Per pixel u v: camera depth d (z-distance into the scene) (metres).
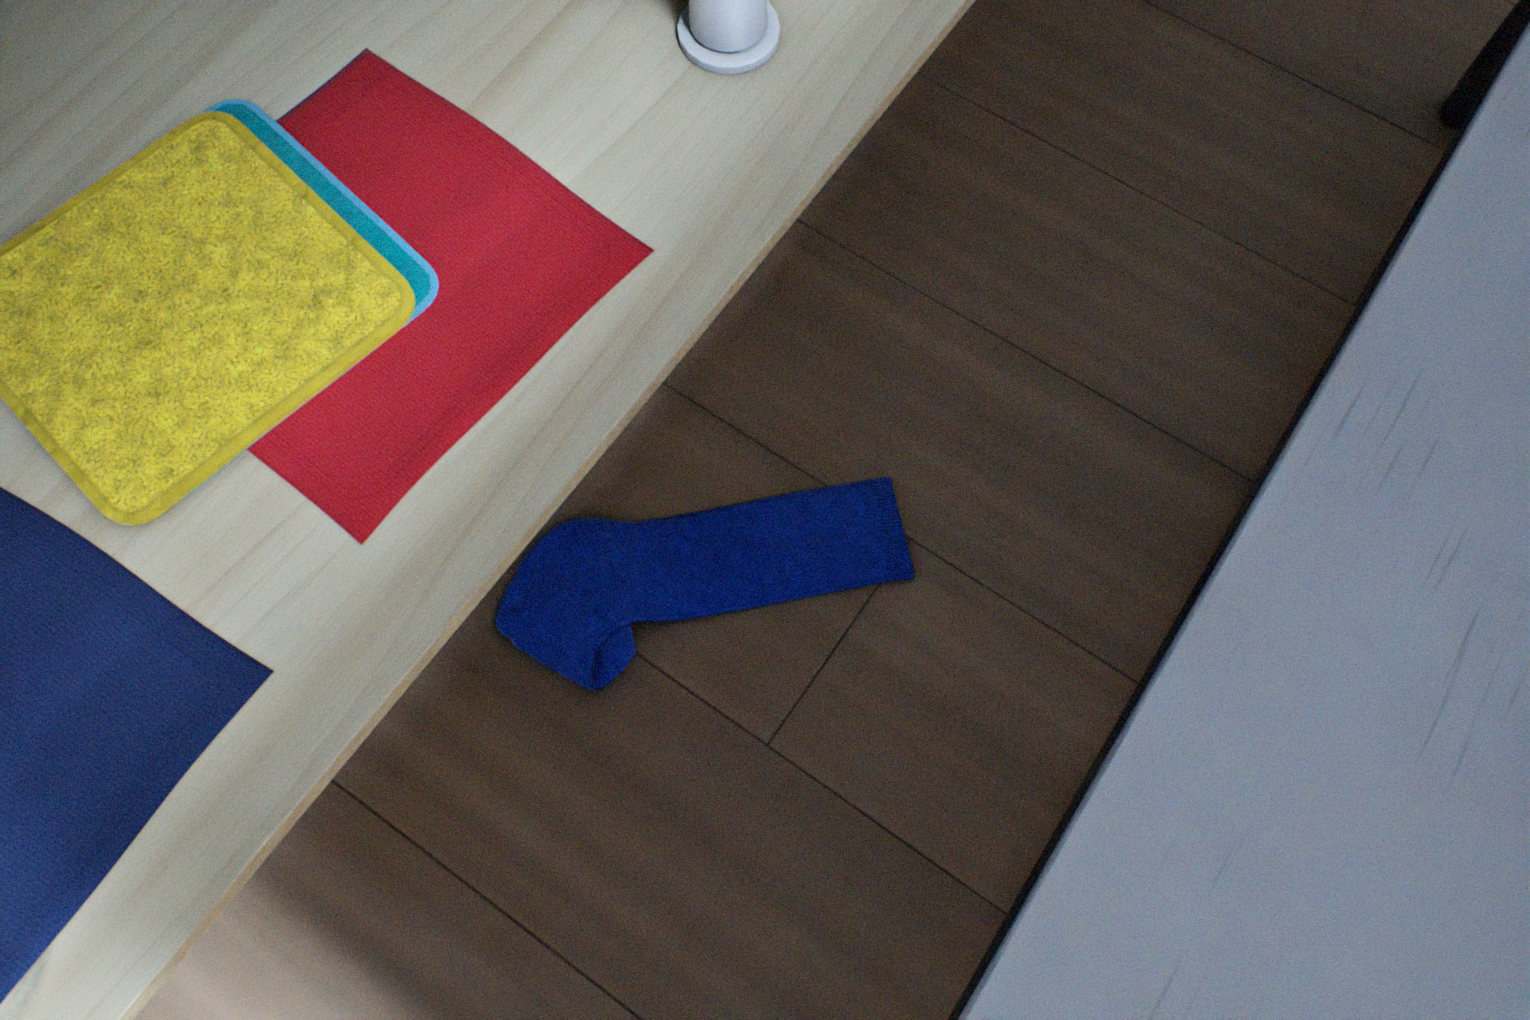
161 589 0.650
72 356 0.697
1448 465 0.657
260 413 0.683
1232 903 0.570
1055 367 0.939
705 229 0.741
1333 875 0.575
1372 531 0.642
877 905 0.786
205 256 0.722
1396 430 0.665
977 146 1.019
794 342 0.946
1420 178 1.010
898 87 0.792
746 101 0.779
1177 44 1.062
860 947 0.776
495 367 0.702
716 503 0.893
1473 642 0.620
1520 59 0.765
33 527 0.662
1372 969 0.560
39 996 0.573
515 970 0.770
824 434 0.915
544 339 0.710
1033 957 0.560
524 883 0.790
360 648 0.639
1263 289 0.967
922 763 0.821
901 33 0.801
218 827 0.603
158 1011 0.759
